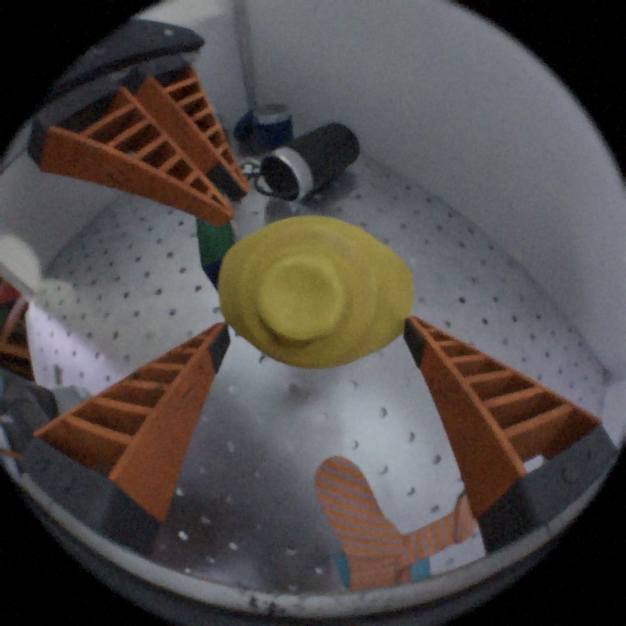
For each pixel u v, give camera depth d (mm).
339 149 389
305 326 51
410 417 287
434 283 364
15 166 177
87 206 429
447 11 115
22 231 288
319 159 371
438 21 145
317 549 218
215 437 281
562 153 176
